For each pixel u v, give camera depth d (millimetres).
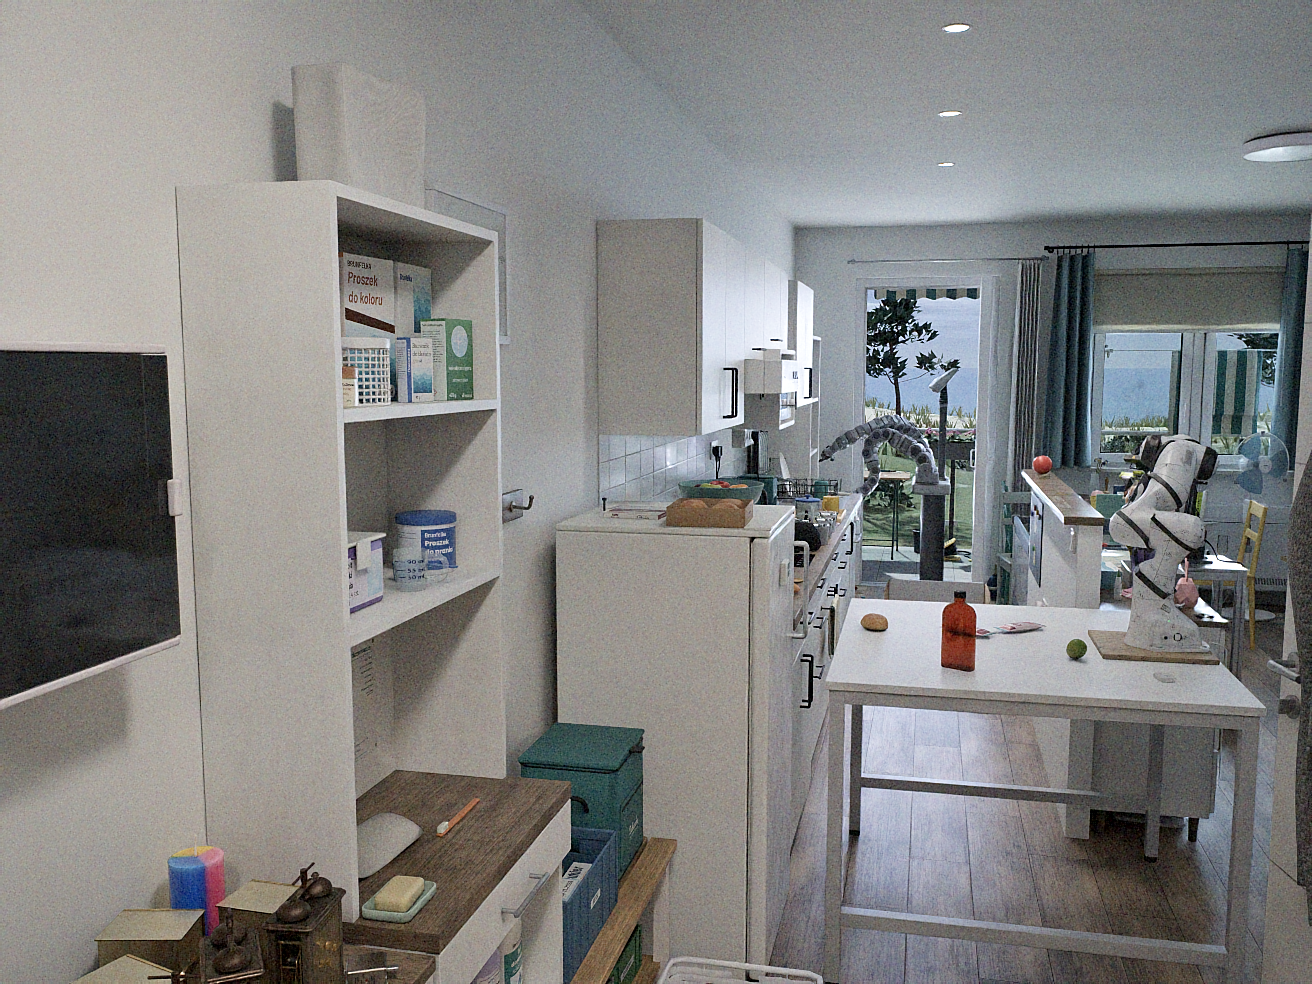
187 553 1584
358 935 1601
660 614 2954
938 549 8062
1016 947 3276
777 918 3240
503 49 2682
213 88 1613
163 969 1294
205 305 1545
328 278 1500
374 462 2095
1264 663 6422
